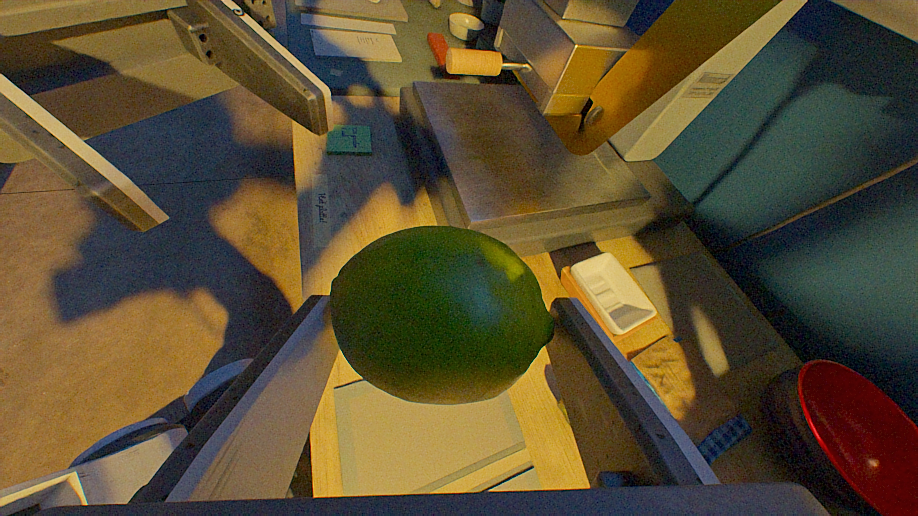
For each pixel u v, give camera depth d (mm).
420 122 516
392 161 532
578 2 325
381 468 291
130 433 475
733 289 542
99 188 70
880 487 364
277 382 63
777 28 411
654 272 519
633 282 433
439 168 462
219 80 133
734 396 422
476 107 535
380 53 716
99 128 109
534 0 354
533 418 349
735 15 227
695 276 535
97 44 100
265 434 59
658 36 282
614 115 341
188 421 825
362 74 663
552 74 343
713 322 485
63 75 97
